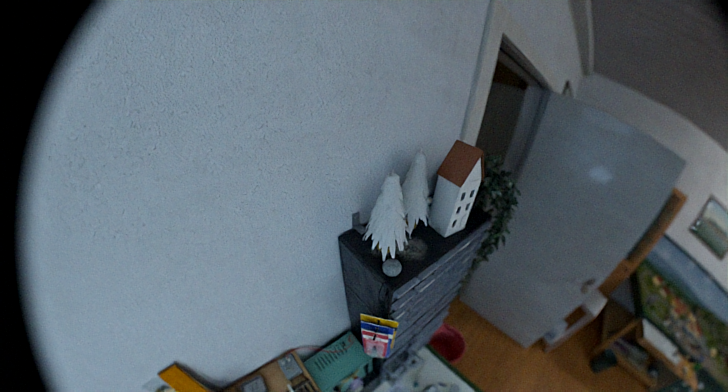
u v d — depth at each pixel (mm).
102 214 86
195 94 125
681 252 1276
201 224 199
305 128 245
